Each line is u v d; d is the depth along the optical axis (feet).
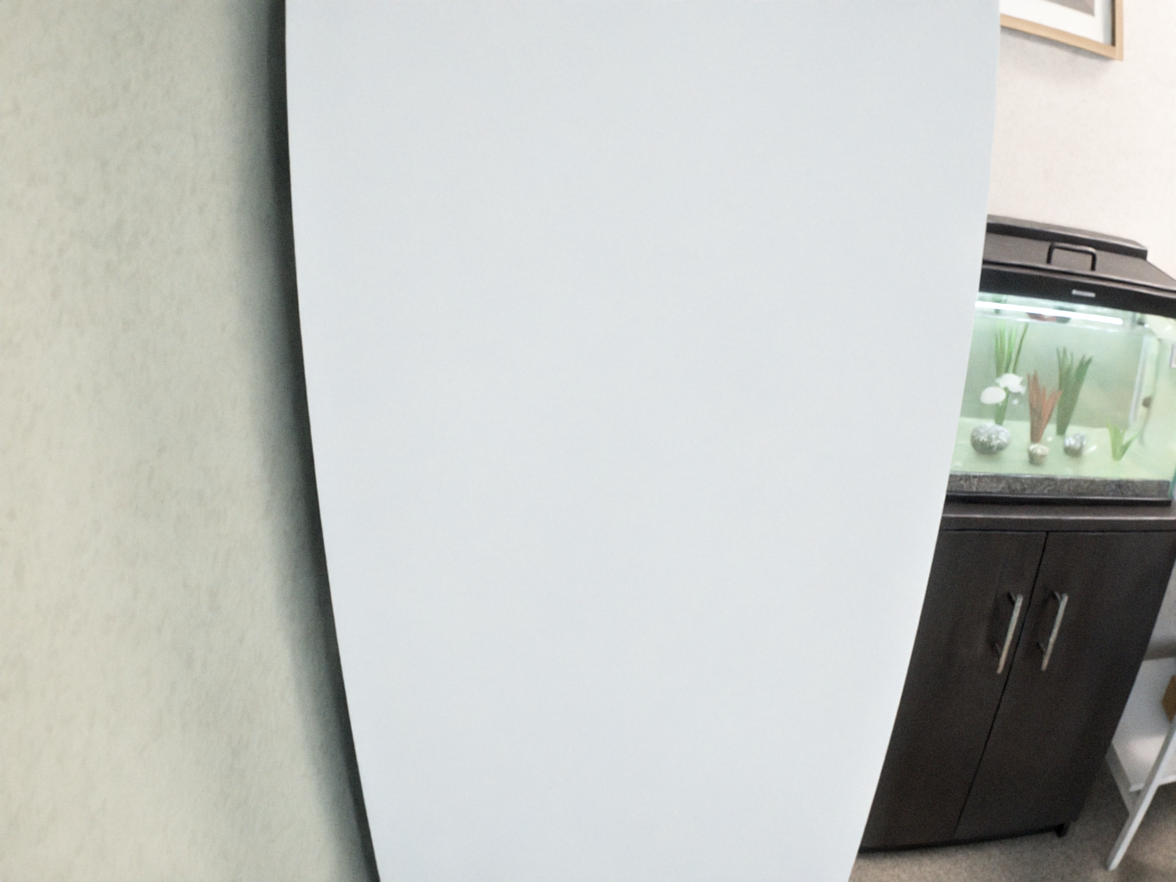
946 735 4.606
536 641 1.328
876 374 1.131
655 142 1.042
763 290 1.101
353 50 1.019
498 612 1.312
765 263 1.088
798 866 1.492
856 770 1.393
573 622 1.310
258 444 1.174
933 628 4.332
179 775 0.915
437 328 1.151
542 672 1.350
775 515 1.220
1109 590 4.188
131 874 0.771
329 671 1.494
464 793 1.466
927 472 1.179
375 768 1.461
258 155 1.108
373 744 1.439
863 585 1.254
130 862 0.773
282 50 1.146
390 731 1.423
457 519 1.257
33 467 0.648
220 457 1.052
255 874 1.120
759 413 1.164
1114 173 4.534
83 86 0.668
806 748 1.378
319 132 1.060
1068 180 4.596
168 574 0.914
